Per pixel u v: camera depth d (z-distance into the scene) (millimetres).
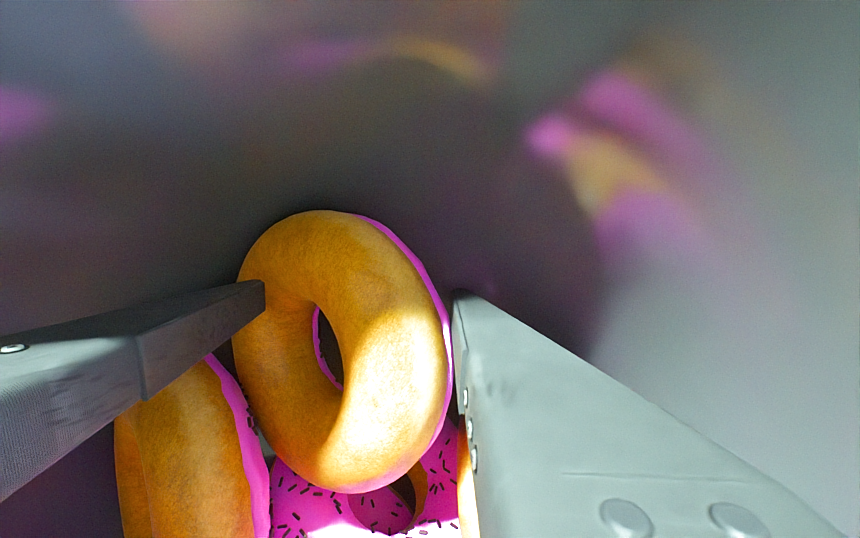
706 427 142
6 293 110
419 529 165
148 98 90
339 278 113
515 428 50
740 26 69
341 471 122
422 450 121
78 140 91
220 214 137
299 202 145
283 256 127
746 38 70
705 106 83
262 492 129
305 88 98
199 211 131
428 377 112
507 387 61
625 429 51
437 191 141
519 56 87
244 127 106
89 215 110
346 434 117
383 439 112
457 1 78
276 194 137
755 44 70
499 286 195
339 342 116
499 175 126
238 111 101
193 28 79
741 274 107
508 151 115
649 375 157
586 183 115
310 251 120
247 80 93
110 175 103
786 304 103
